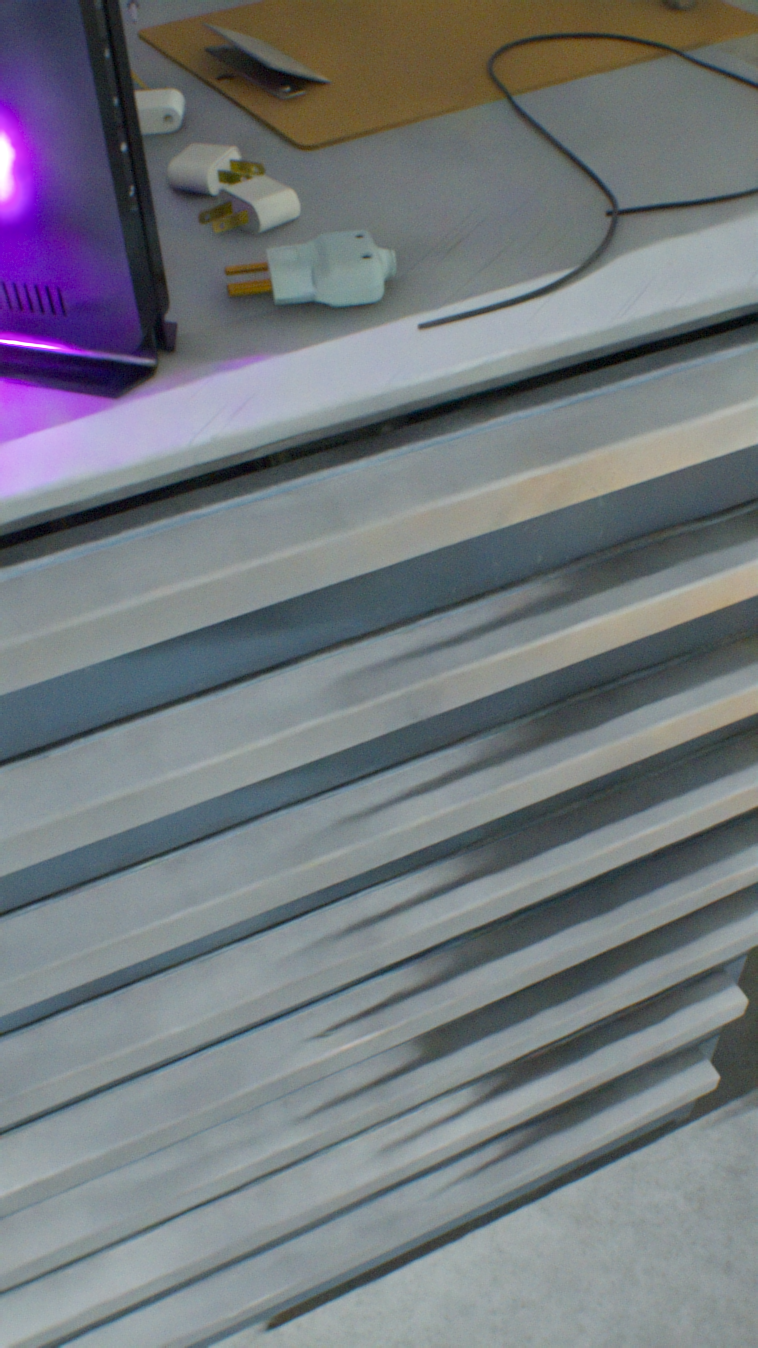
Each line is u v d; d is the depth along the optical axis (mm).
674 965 880
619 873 818
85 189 423
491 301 510
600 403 517
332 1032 747
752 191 569
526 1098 936
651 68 690
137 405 466
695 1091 1082
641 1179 1254
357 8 773
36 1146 703
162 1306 967
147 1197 777
